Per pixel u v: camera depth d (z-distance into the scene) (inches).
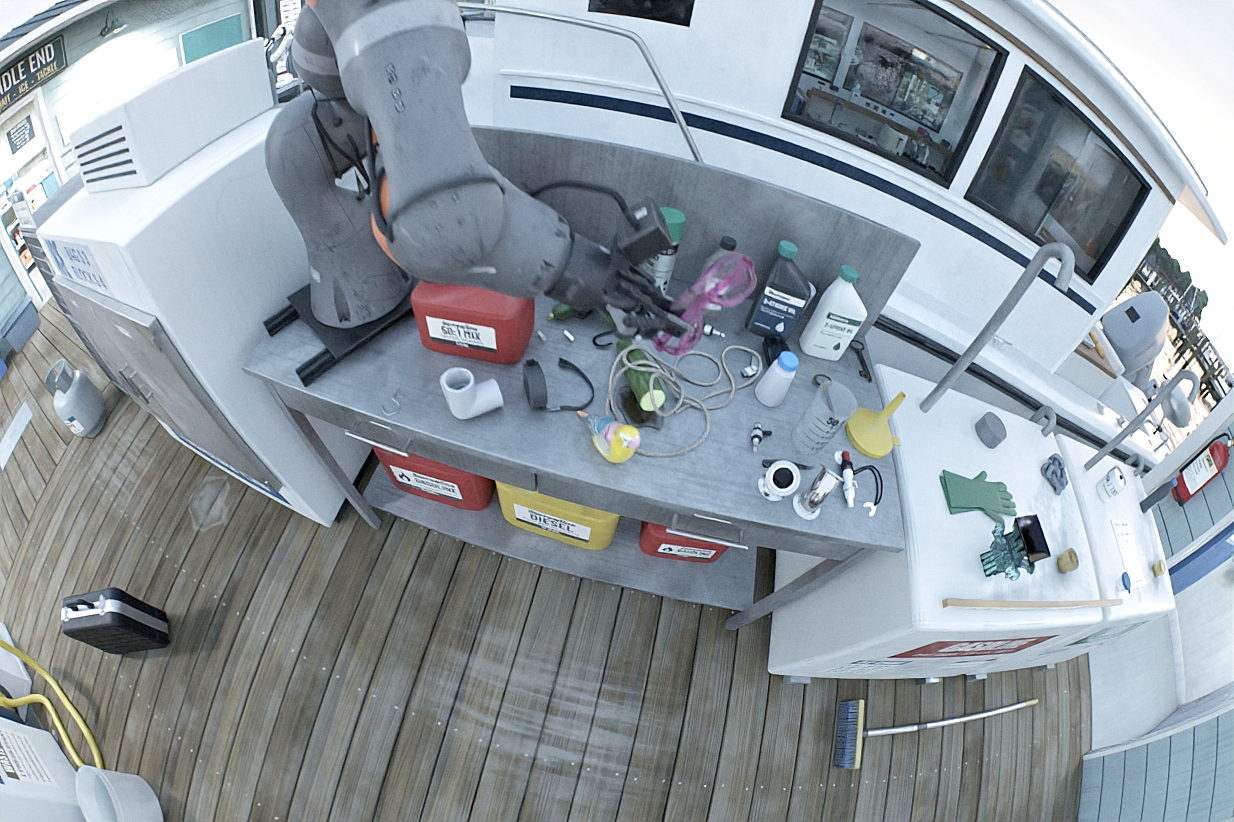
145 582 38.31
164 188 19.86
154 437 53.75
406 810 32.52
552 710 44.42
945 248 54.12
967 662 36.85
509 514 50.58
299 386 27.96
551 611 52.58
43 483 36.55
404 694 42.19
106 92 61.17
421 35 10.95
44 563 28.29
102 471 45.41
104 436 49.65
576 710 44.81
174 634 35.89
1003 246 49.68
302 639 42.92
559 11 42.87
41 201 68.78
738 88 46.88
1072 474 38.30
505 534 52.07
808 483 28.95
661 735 43.79
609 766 40.66
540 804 36.41
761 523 26.77
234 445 32.49
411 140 11.40
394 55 10.79
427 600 50.56
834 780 39.57
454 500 51.29
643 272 20.80
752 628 53.83
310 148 20.09
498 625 50.27
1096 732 34.15
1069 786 28.39
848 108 102.24
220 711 32.21
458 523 51.91
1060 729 37.75
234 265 26.91
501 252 15.15
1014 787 32.88
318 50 13.96
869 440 30.87
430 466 45.76
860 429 31.43
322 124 18.97
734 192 33.60
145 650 31.95
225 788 25.23
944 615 25.98
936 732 42.71
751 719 45.62
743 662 50.67
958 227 50.81
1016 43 27.57
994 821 29.55
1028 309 55.25
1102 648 47.14
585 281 17.26
